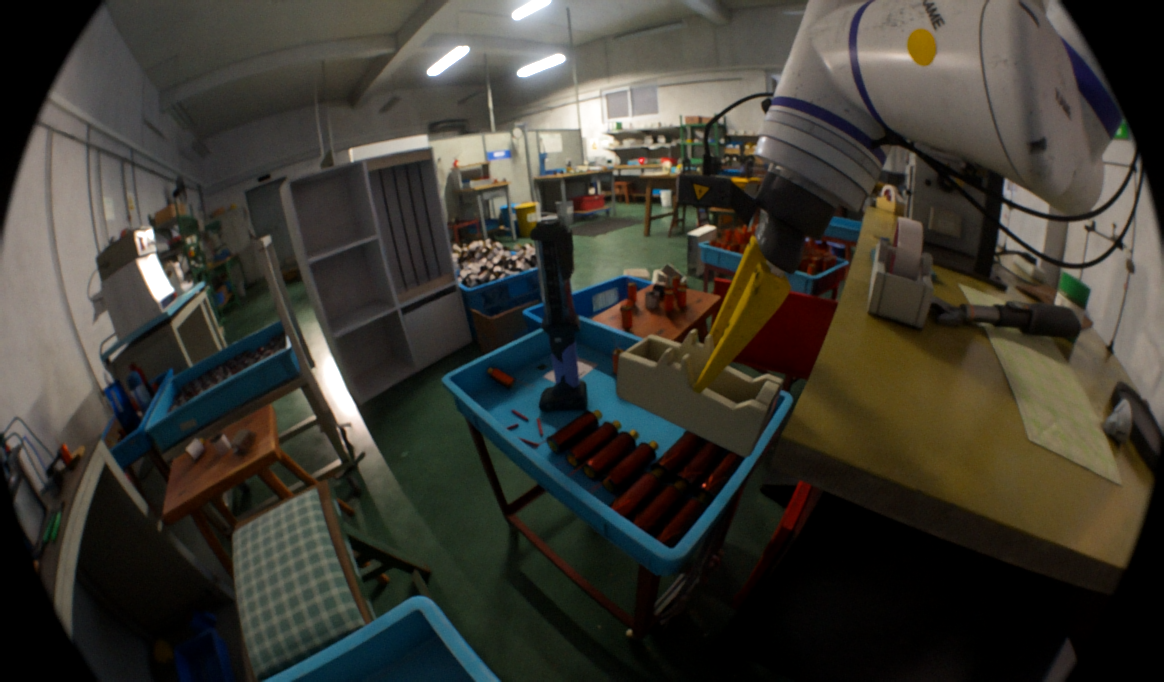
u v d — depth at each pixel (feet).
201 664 0.901
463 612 2.380
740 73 14.888
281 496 1.929
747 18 12.686
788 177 0.690
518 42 17.996
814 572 0.959
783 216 0.726
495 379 2.423
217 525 2.412
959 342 0.822
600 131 23.214
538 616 2.364
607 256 11.148
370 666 0.728
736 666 1.770
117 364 1.977
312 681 0.557
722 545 2.770
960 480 0.415
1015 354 0.673
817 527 0.900
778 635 1.226
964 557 0.496
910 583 0.657
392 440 4.385
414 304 6.387
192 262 8.230
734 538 2.808
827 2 0.414
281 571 1.147
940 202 1.810
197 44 4.262
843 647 0.932
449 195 13.684
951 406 0.591
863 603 0.818
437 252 6.093
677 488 1.484
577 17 15.238
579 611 2.390
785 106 0.605
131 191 4.183
